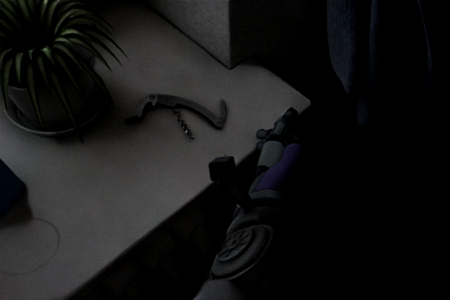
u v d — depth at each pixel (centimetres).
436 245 176.0
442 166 183.4
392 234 174.7
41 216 72.7
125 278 84.8
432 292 166.9
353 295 160.8
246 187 129.7
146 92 87.0
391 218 177.8
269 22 94.9
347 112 155.4
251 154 85.5
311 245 166.6
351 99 151.6
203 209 94.4
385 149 192.5
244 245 50.8
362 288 162.6
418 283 167.4
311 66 118.7
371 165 187.6
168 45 93.1
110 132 81.7
